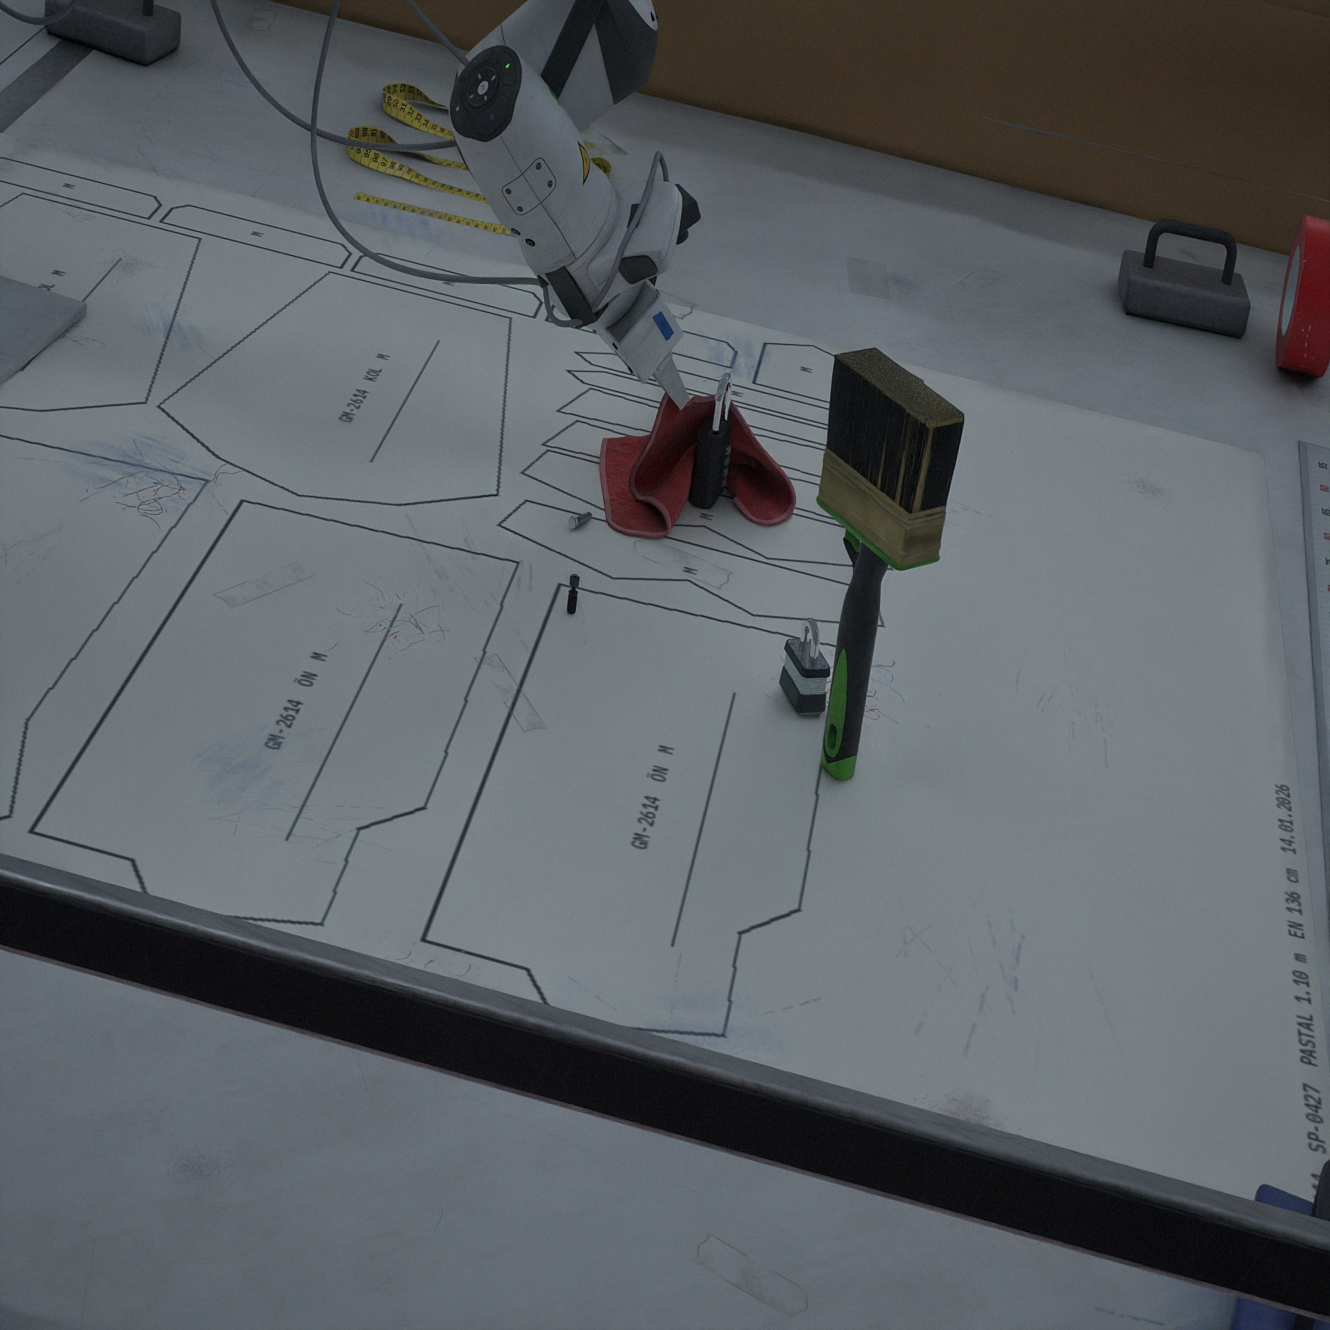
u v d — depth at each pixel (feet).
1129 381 8.863
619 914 5.854
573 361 8.210
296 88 9.755
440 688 6.498
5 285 7.860
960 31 10.071
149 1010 5.304
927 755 6.644
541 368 8.126
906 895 6.114
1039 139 10.187
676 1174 5.178
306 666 6.473
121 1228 4.791
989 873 6.252
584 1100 4.050
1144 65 10.013
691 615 7.020
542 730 6.422
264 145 9.236
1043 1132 5.486
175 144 9.099
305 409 7.615
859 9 10.097
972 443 8.231
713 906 5.943
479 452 7.585
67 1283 4.657
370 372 7.891
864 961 5.871
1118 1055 5.751
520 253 8.845
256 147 9.208
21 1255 4.693
